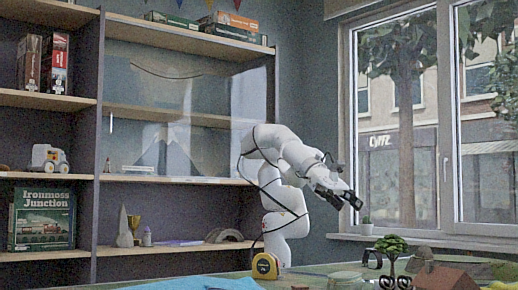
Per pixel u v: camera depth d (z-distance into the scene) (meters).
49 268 2.814
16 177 2.468
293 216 2.001
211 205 3.426
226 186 3.503
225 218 3.481
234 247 3.088
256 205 3.417
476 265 1.528
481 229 2.855
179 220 3.284
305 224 2.003
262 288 1.305
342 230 3.626
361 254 3.441
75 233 2.706
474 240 2.905
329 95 3.758
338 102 3.687
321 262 3.715
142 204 3.147
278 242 1.958
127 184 3.101
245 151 2.049
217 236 3.163
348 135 3.669
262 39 3.367
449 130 3.041
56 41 2.581
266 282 1.418
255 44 3.329
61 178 2.539
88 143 2.717
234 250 3.506
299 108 3.944
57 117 2.892
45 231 2.614
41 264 2.792
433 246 2.933
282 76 3.869
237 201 3.546
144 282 1.398
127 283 1.379
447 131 3.051
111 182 3.045
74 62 2.959
